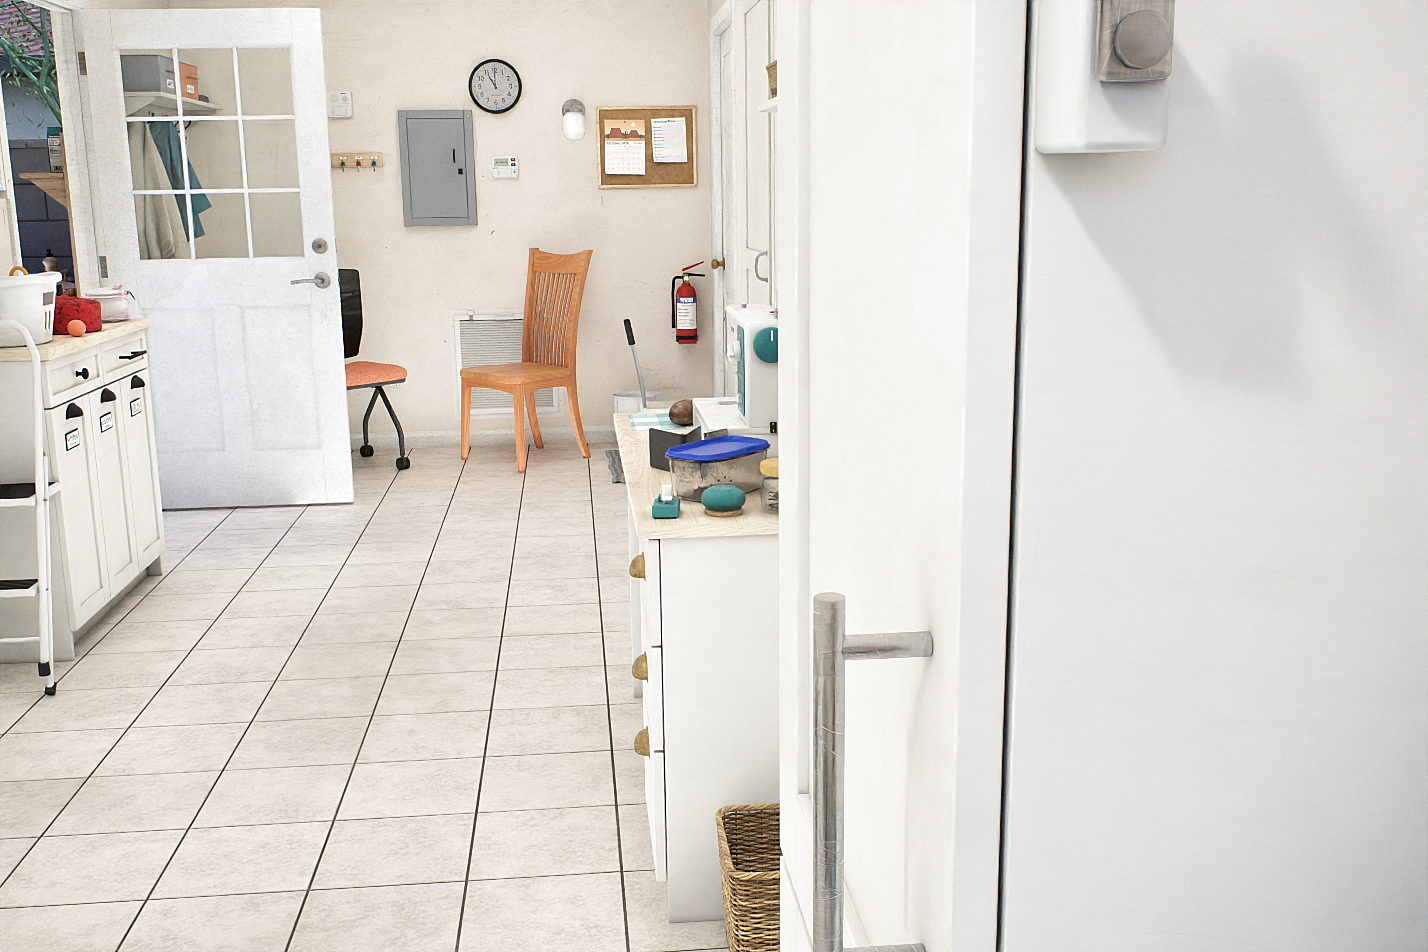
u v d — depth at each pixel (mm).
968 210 450
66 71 5510
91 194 5615
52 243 7927
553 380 6646
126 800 3078
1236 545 481
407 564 4977
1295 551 483
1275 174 455
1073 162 448
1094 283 457
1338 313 467
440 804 3033
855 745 709
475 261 7045
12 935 2524
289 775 3196
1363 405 474
